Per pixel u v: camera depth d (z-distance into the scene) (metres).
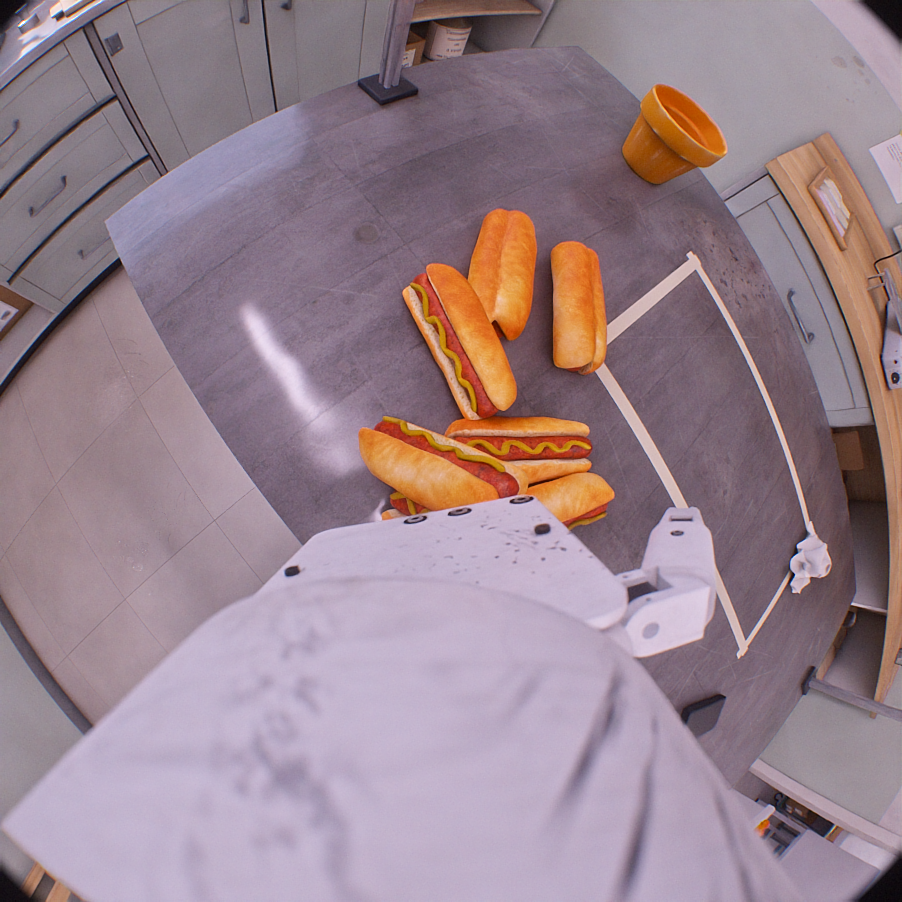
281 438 0.335
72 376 0.849
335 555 0.103
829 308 0.489
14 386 0.775
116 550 0.878
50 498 0.817
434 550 0.094
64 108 0.283
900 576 0.522
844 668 0.964
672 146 0.349
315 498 0.340
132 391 0.908
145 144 0.557
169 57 0.372
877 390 0.455
